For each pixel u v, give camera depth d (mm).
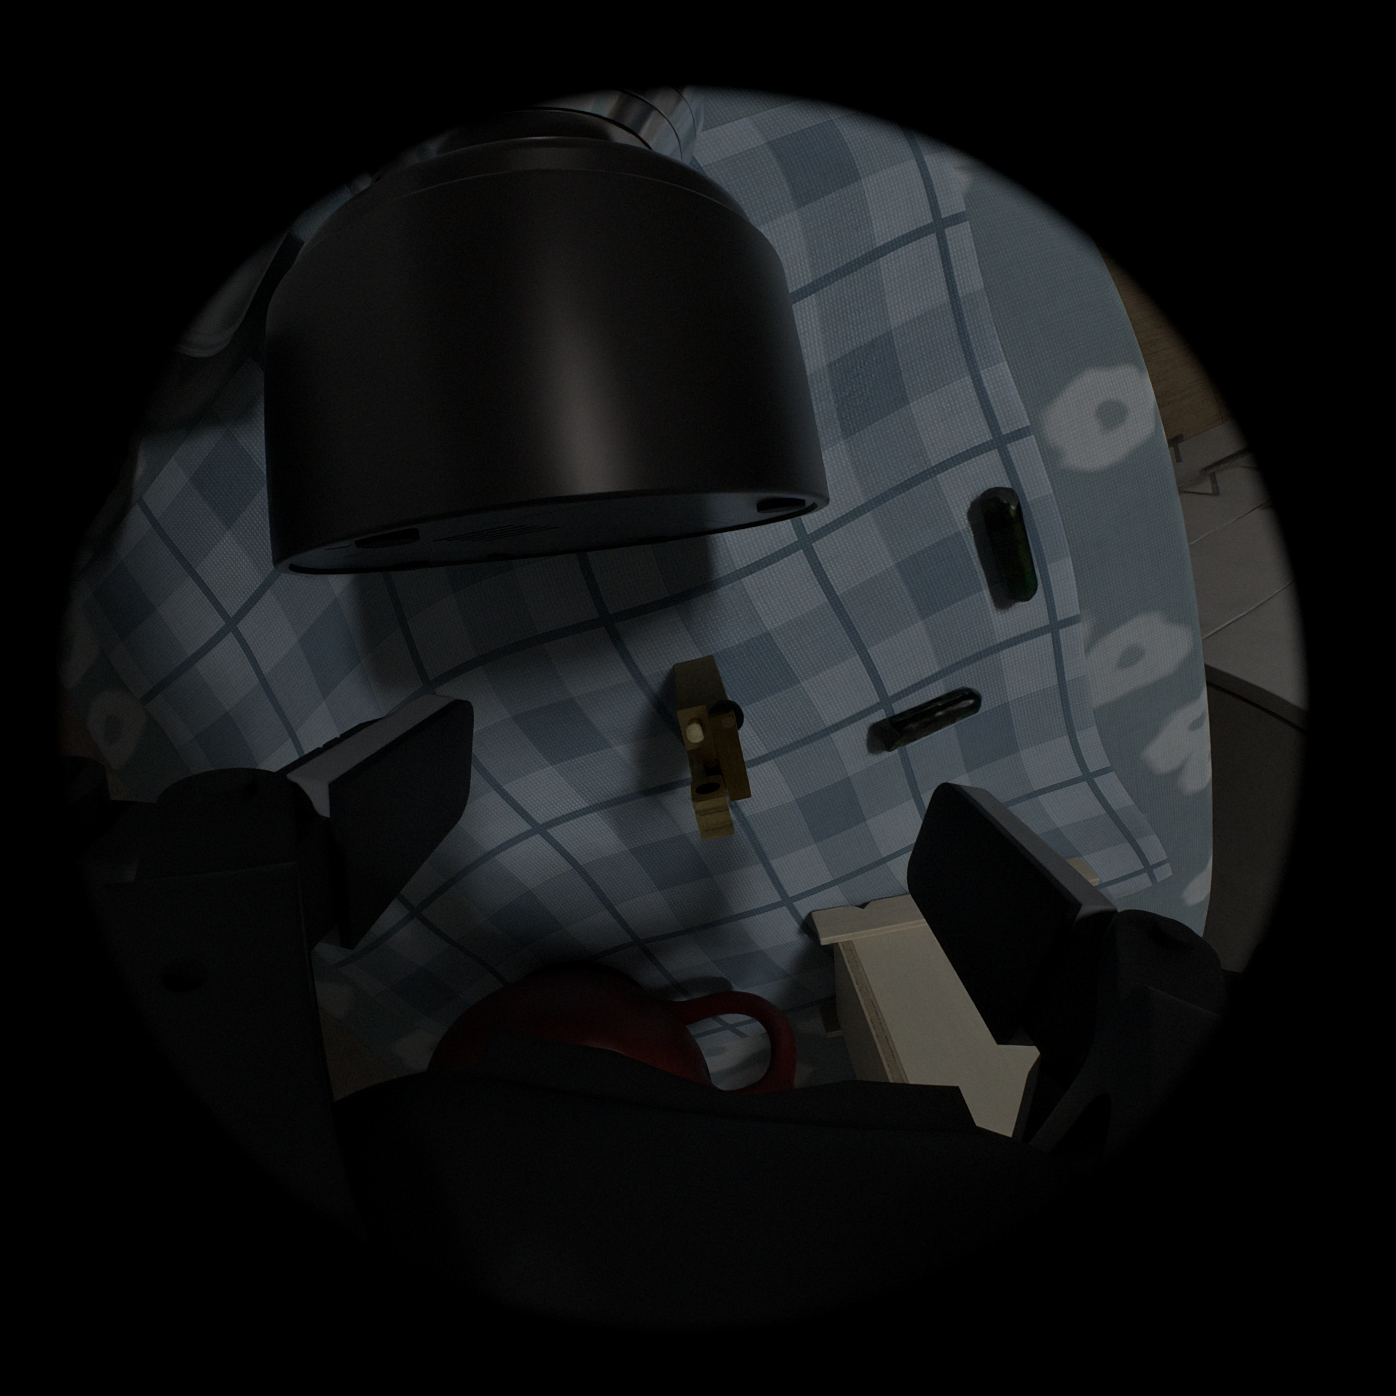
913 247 126
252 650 160
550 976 181
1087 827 192
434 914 198
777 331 72
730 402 64
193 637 157
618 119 70
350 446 57
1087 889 60
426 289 53
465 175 54
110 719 168
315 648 161
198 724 168
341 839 56
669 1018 177
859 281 129
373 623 159
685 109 76
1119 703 175
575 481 57
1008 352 136
